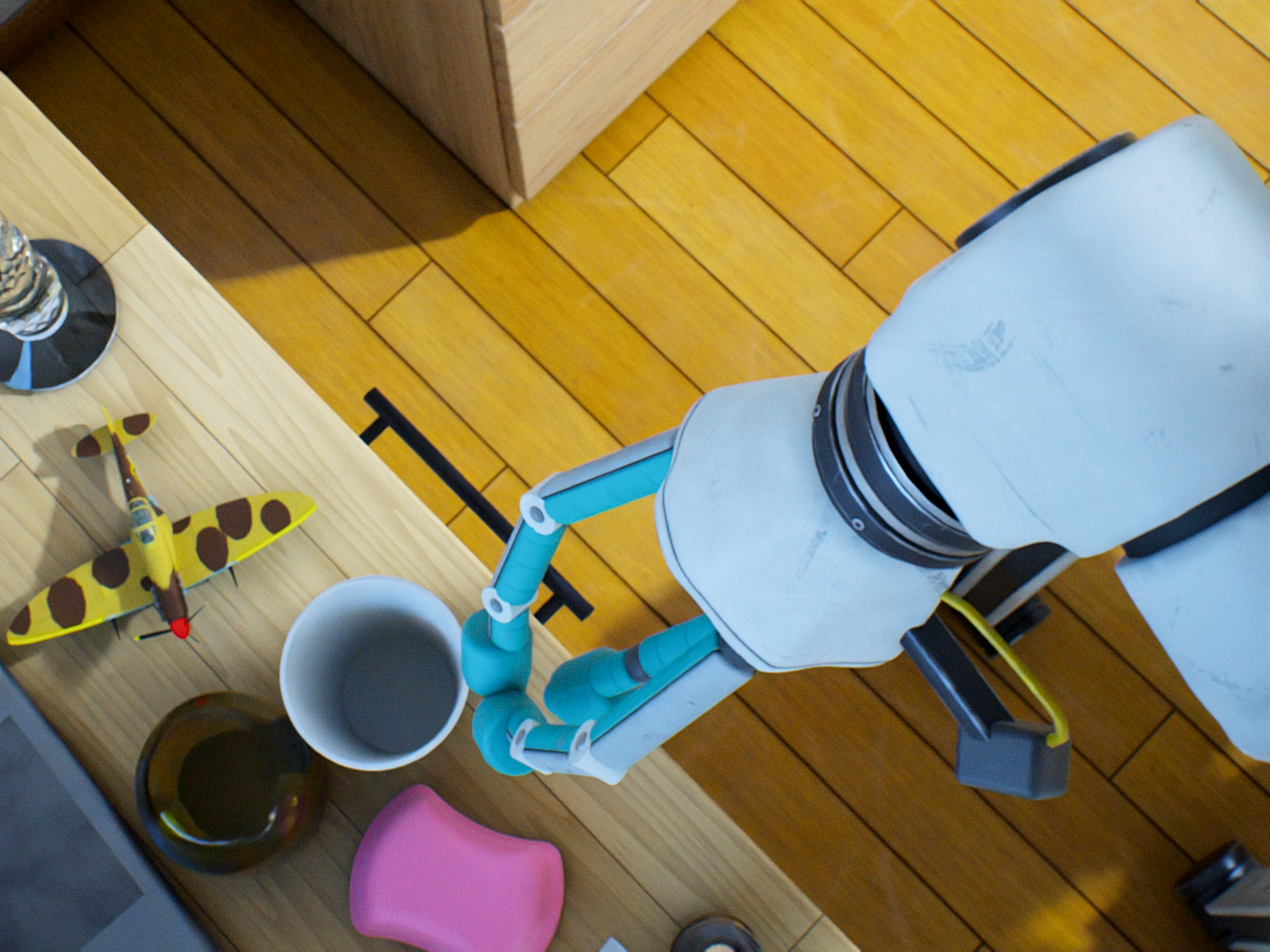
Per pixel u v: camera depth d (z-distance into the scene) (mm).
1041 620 1610
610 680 715
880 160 1810
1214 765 1643
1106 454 458
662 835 985
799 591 552
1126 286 452
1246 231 460
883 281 1778
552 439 1757
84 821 992
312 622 930
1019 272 462
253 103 1867
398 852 949
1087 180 458
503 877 942
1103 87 1816
